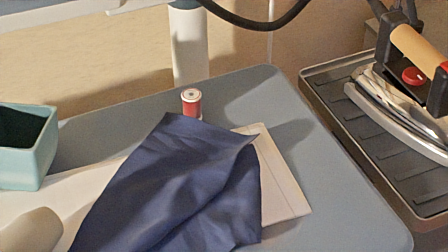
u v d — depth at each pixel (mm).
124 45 1147
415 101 925
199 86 1015
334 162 898
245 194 842
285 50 1311
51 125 838
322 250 794
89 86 1171
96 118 965
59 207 841
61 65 1120
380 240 804
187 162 891
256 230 795
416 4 1382
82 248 792
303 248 796
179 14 1021
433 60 878
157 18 1140
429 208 862
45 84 1131
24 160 799
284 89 1009
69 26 1079
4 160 804
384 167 915
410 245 802
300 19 1276
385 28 946
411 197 876
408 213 855
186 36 1046
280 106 981
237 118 963
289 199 848
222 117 964
